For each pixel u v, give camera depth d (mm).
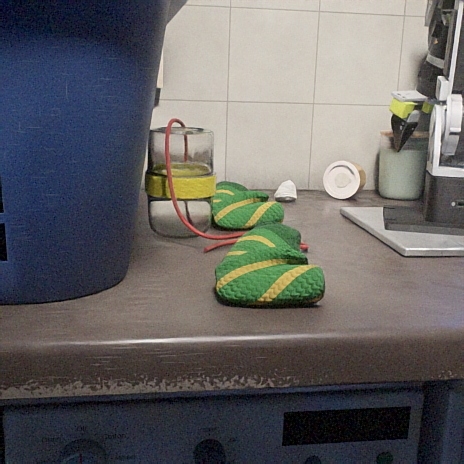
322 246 728
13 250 492
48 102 454
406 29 1077
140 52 480
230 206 797
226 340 464
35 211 483
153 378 459
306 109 1084
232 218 784
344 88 1085
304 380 478
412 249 689
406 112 951
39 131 460
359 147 1115
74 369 449
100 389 455
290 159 1101
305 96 1079
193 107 1055
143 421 539
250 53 1048
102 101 470
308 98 1080
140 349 453
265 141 1087
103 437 537
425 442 620
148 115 526
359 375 484
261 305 527
